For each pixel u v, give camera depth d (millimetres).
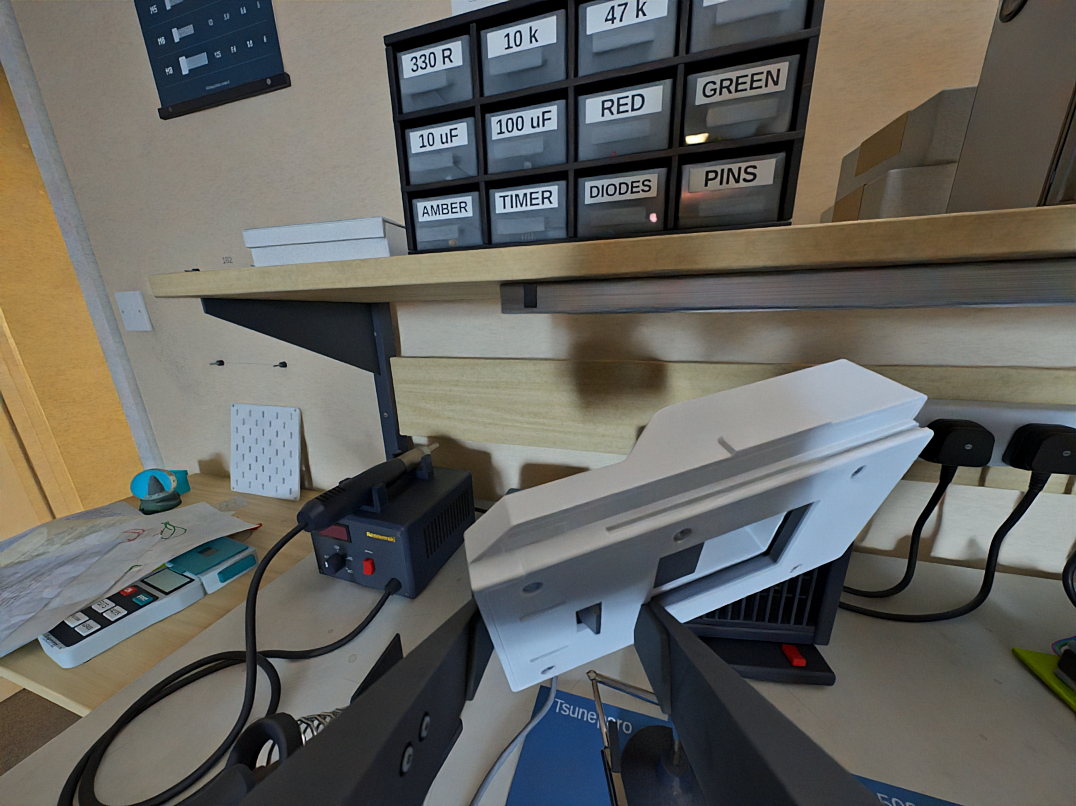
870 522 489
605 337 525
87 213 767
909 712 292
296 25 534
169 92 623
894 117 379
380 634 373
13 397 1179
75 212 765
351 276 263
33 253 1295
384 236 336
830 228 177
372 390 673
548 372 522
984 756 262
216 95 593
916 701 300
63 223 770
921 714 290
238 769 171
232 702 310
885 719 287
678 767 235
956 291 185
